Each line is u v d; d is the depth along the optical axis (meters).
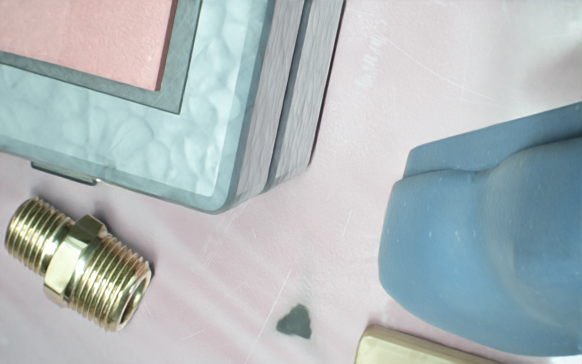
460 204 0.129
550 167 0.113
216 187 0.246
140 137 0.248
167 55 0.245
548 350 0.136
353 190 0.318
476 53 0.310
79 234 0.316
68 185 0.331
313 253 0.321
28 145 0.253
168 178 0.248
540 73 0.308
